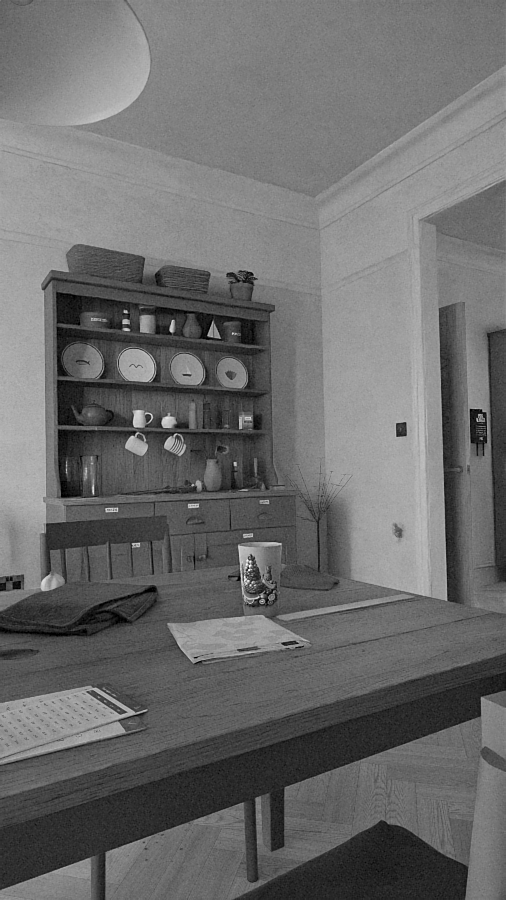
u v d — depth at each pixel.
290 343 4.001
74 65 1.083
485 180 2.963
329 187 3.836
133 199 3.444
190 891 1.390
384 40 2.536
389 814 1.684
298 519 3.983
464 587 3.527
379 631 0.921
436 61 2.674
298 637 0.884
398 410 3.508
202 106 2.967
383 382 3.618
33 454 3.100
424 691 0.720
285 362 3.973
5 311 3.052
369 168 3.553
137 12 2.355
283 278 3.990
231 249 3.782
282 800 1.547
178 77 2.746
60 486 2.894
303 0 2.312
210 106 2.968
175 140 3.265
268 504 3.308
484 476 5.021
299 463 4.005
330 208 3.993
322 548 4.082
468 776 1.883
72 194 3.257
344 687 0.686
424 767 1.945
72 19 1.029
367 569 3.748
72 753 0.536
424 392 3.321
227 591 1.259
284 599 1.166
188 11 2.356
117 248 3.382
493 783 0.305
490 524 5.040
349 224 3.892
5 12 1.017
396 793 1.792
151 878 1.437
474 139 3.034
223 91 2.854
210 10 2.353
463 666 0.759
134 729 0.577
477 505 4.960
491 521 5.049
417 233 3.360
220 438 3.648
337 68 2.707
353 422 3.862
